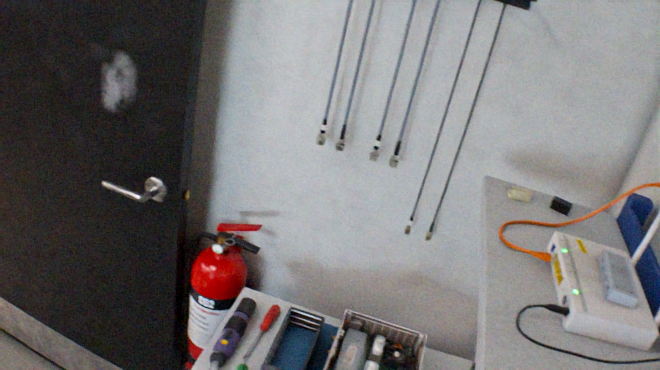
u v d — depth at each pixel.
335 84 1.162
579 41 0.984
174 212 1.252
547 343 0.584
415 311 1.370
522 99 1.066
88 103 1.208
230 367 1.022
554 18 0.980
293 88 1.192
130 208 1.299
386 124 1.171
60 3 1.120
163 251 1.321
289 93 1.200
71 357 1.724
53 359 1.784
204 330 1.368
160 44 1.075
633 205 0.869
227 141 1.298
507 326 0.600
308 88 1.183
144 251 1.346
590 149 1.069
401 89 1.128
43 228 1.469
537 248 0.769
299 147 1.252
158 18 1.051
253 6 1.133
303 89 1.187
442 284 1.312
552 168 1.110
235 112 1.257
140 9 1.057
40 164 1.359
